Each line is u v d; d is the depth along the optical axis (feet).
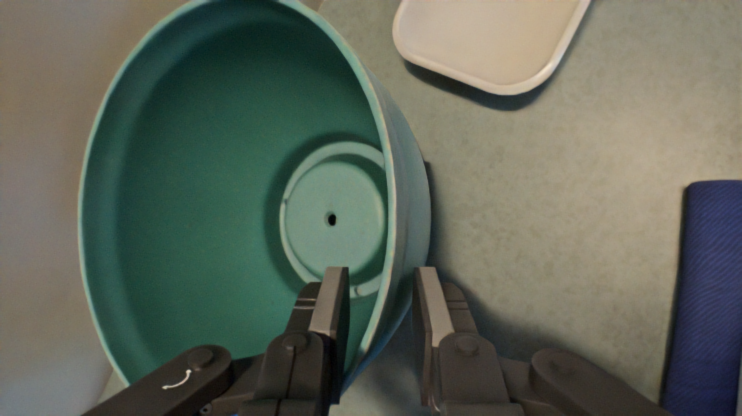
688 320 0.457
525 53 0.599
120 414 0.208
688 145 0.504
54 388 1.024
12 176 0.616
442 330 0.296
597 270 0.552
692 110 0.503
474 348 0.262
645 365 0.513
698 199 0.462
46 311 0.847
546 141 0.596
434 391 0.281
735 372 0.423
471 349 0.262
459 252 0.649
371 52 0.750
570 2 0.558
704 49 0.496
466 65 0.630
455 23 0.657
